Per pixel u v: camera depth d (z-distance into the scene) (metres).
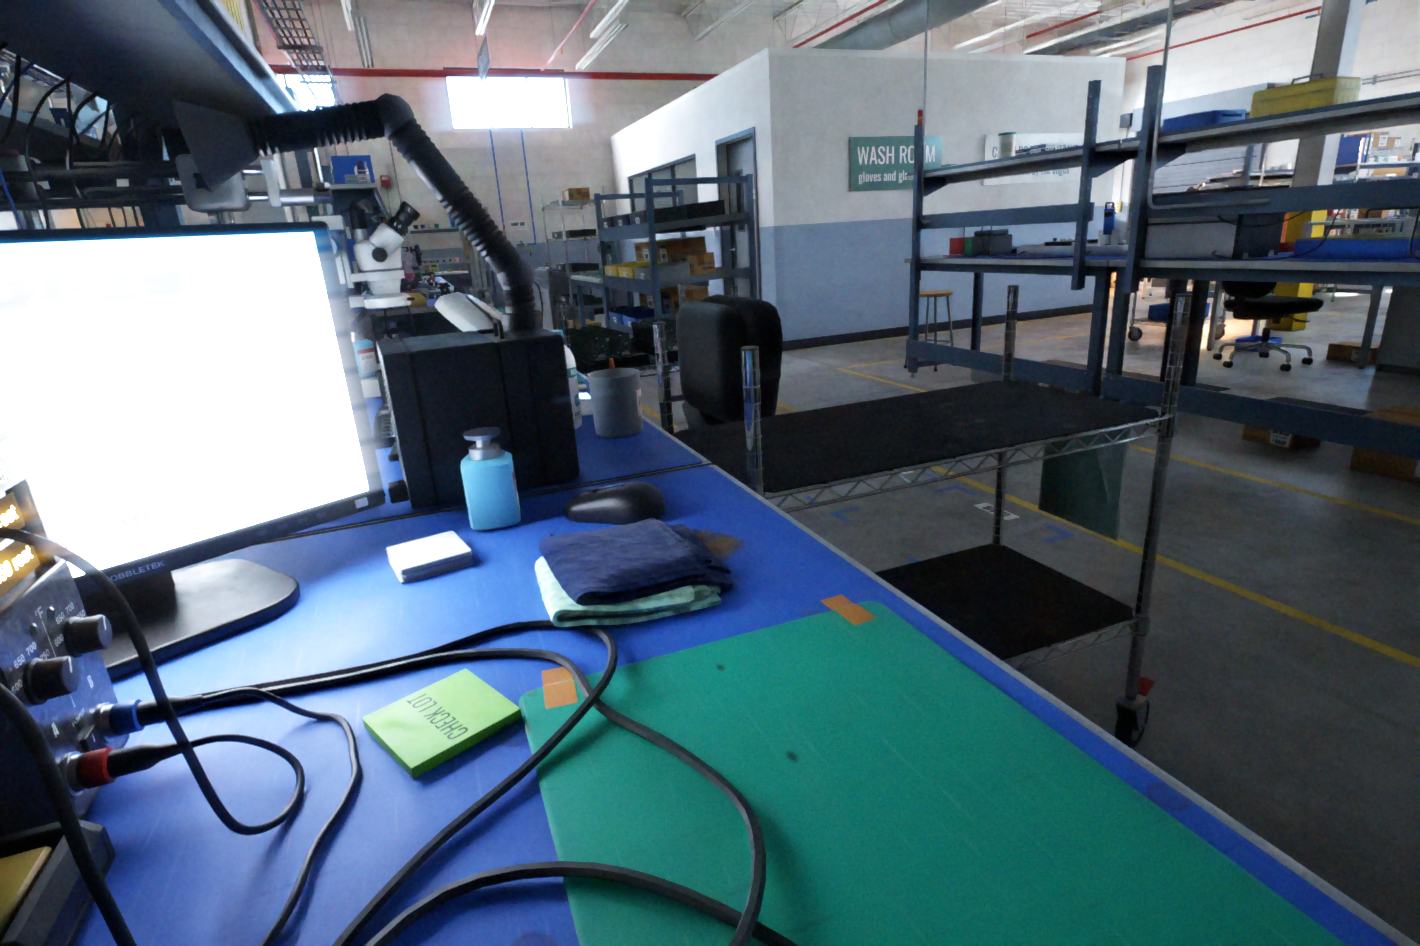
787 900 0.348
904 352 6.992
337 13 10.101
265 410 0.681
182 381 0.629
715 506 0.863
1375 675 1.887
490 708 0.497
